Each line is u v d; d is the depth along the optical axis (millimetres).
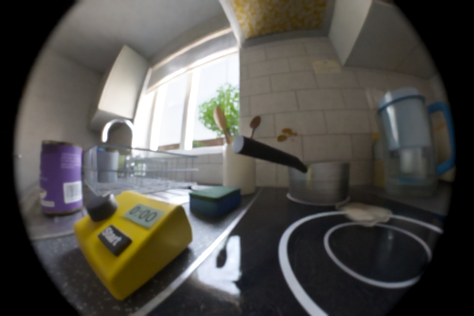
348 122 343
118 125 986
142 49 870
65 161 86
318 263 58
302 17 309
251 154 131
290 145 421
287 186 410
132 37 686
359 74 318
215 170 524
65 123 646
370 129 306
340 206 153
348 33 225
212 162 532
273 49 468
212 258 74
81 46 464
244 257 76
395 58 177
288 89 435
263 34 435
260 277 55
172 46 822
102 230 51
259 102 476
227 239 102
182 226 86
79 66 641
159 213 74
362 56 258
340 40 288
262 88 476
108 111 670
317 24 321
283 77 445
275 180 431
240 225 132
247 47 521
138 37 712
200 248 92
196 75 918
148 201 89
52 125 499
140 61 854
